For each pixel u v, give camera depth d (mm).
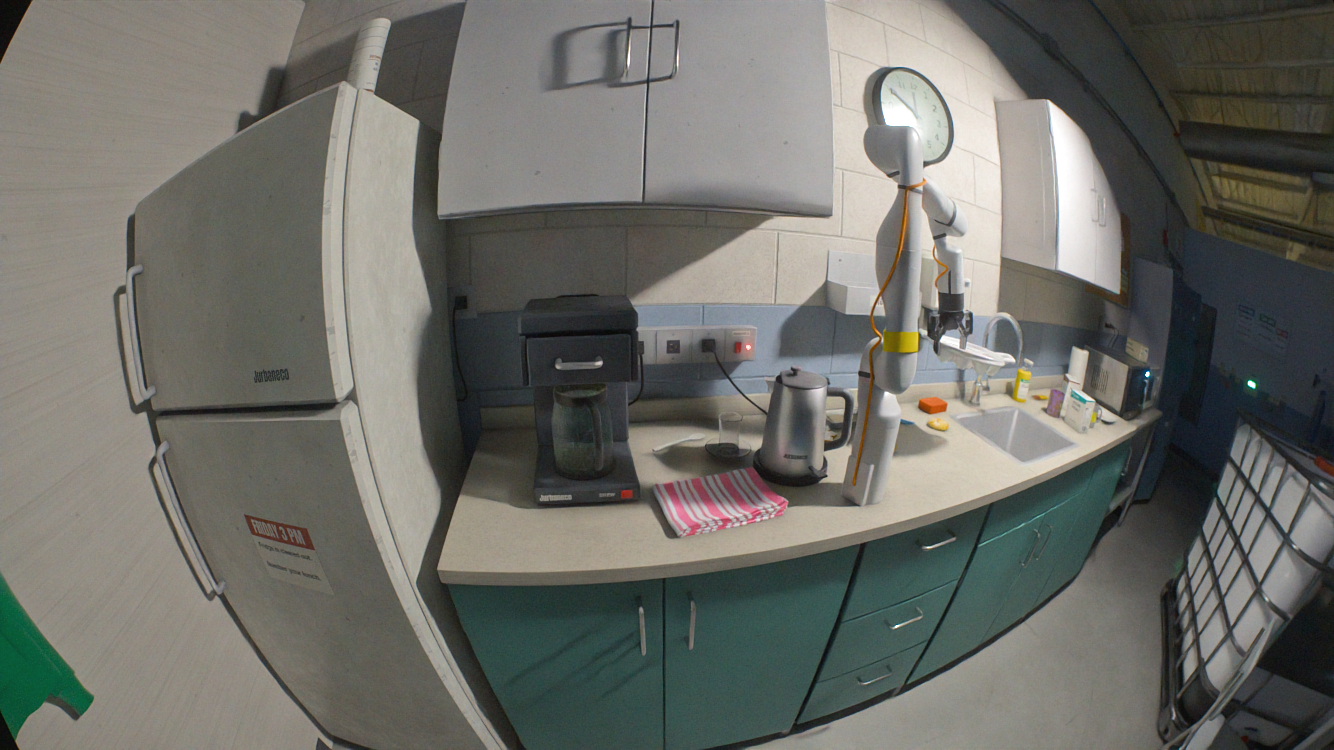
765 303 1288
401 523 671
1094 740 598
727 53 756
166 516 373
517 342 1178
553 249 1124
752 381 1355
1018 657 1238
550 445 1049
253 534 501
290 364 455
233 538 489
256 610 545
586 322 801
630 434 1228
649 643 838
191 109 298
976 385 1459
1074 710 808
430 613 717
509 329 1163
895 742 1049
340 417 501
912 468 1061
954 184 1288
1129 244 1657
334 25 666
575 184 795
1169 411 1661
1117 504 1634
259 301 411
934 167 1254
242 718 371
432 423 923
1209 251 1680
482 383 1190
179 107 249
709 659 893
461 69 654
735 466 1083
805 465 997
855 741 1096
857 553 904
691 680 910
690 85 769
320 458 507
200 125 362
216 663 381
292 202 386
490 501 894
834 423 1279
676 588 799
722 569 786
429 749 778
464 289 1096
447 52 856
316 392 479
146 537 277
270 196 368
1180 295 1420
